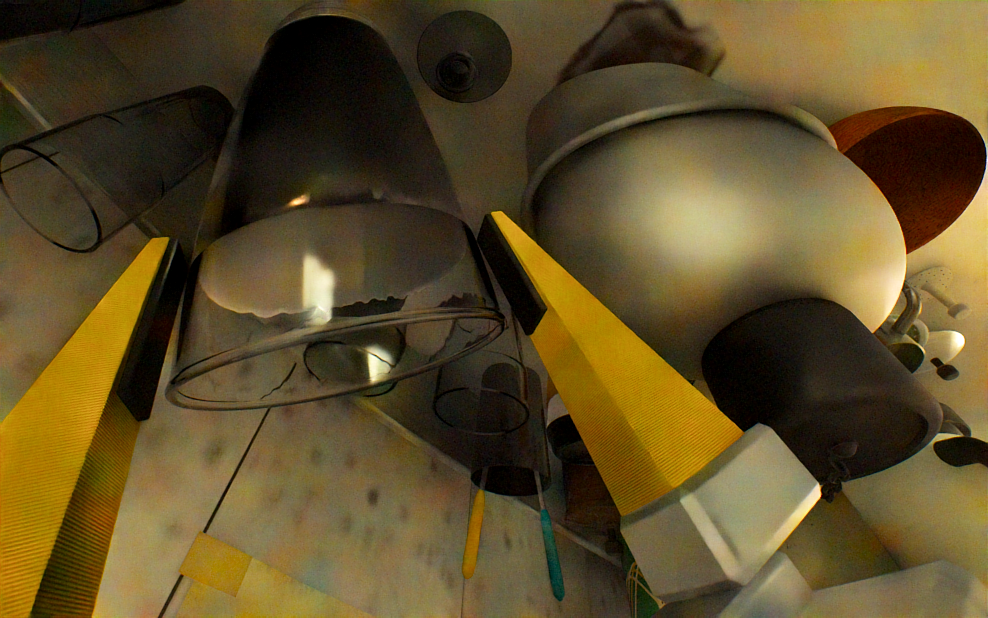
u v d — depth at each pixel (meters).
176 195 0.257
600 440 0.060
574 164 0.144
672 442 0.052
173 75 0.270
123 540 0.144
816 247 0.084
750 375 0.075
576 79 0.222
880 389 0.059
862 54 0.206
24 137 0.202
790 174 0.098
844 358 0.065
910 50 0.201
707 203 0.099
